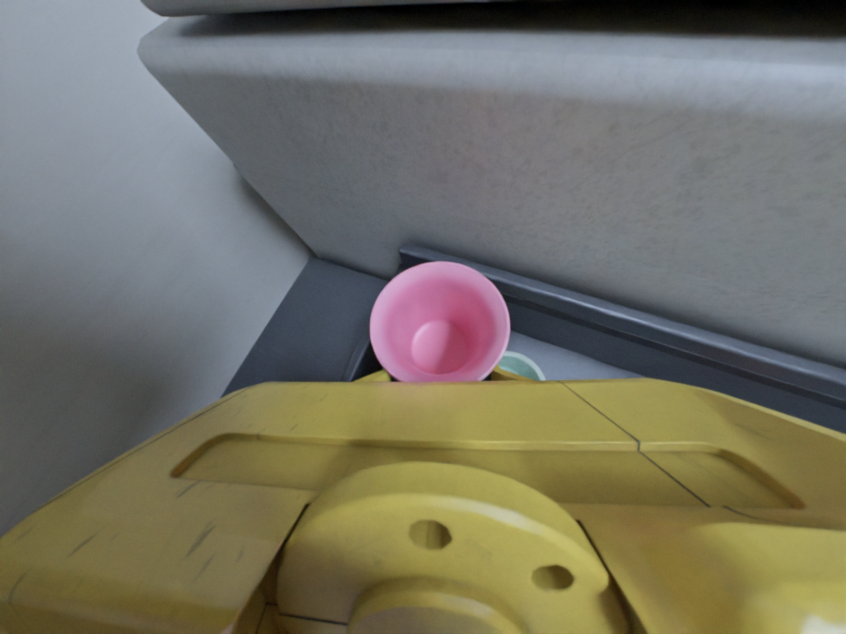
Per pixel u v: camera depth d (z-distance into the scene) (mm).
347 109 108
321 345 276
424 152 113
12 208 144
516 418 62
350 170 146
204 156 225
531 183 105
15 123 135
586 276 147
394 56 84
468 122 92
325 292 302
